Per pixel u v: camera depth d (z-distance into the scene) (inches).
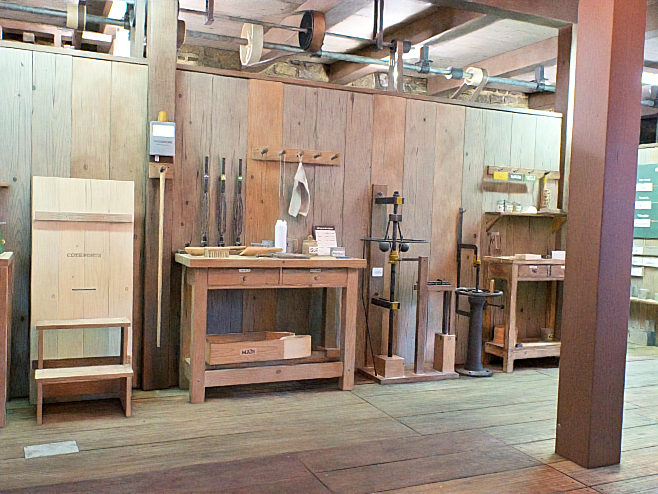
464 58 319.23
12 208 142.03
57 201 143.03
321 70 339.30
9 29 250.58
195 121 157.53
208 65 315.21
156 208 152.53
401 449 121.27
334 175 173.81
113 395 147.10
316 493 100.64
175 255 156.87
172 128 150.68
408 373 175.17
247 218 164.46
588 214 115.08
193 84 156.81
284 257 152.08
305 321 172.78
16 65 140.74
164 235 153.67
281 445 121.14
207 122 158.76
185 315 155.48
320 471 109.37
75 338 143.99
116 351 147.57
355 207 177.01
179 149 156.32
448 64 332.39
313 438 125.59
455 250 191.62
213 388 158.52
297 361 158.62
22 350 144.50
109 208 147.59
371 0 210.11
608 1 111.64
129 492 98.75
